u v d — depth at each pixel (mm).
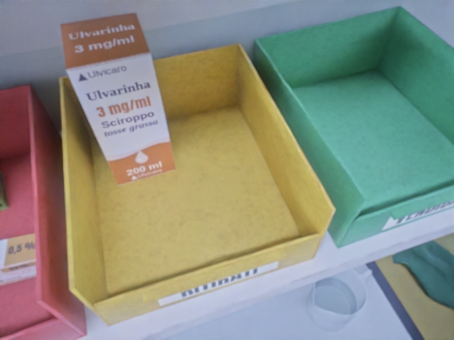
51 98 386
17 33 327
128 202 354
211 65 383
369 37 434
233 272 266
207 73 389
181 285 260
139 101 295
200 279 263
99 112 290
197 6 363
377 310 701
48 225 266
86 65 257
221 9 375
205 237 331
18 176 373
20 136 373
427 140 402
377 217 300
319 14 422
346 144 399
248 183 367
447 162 383
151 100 299
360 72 475
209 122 420
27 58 346
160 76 373
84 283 243
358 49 443
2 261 286
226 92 418
